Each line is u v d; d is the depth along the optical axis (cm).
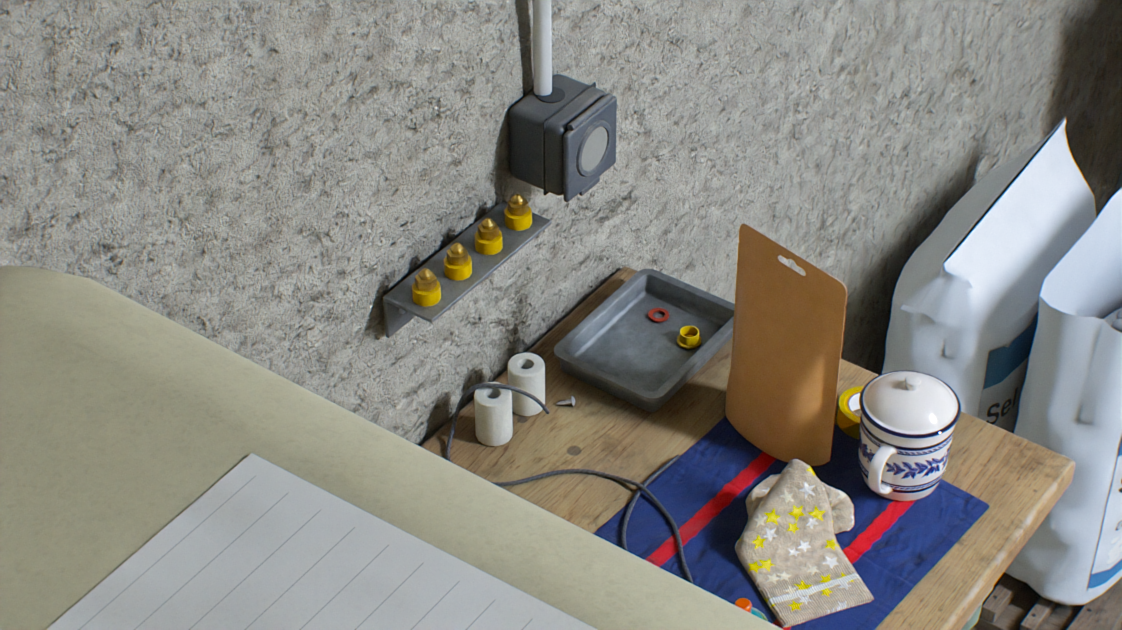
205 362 105.5
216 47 150.2
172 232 154.1
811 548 181.9
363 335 180.6
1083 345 250.6
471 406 197.4
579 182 186.5
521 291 199.9
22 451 98.8
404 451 101.0
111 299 109.9
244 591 91.9
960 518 185.7
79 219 145.1
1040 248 269.7
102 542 94.2
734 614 93.1
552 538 96.2
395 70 170.4
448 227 185.0
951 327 262.4
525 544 95.3
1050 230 272.1
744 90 225.3
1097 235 267.9
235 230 160.2
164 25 144.7
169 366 104.5
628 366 201.4
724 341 203.6
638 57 202.3
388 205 176.0
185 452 98.8
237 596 91.7
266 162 160.1
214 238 158.4
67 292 109.7
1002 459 191.9
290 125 161.1
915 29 259.4
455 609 91.1
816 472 190.3
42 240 142.1
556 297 206.5
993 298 261.6
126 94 143.8
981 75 283.9
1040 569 272.6
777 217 244.4
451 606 91.2
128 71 143.2
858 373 201.1
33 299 108.4
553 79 187.8
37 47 134.6
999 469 190.9
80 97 140.2
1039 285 267.3
